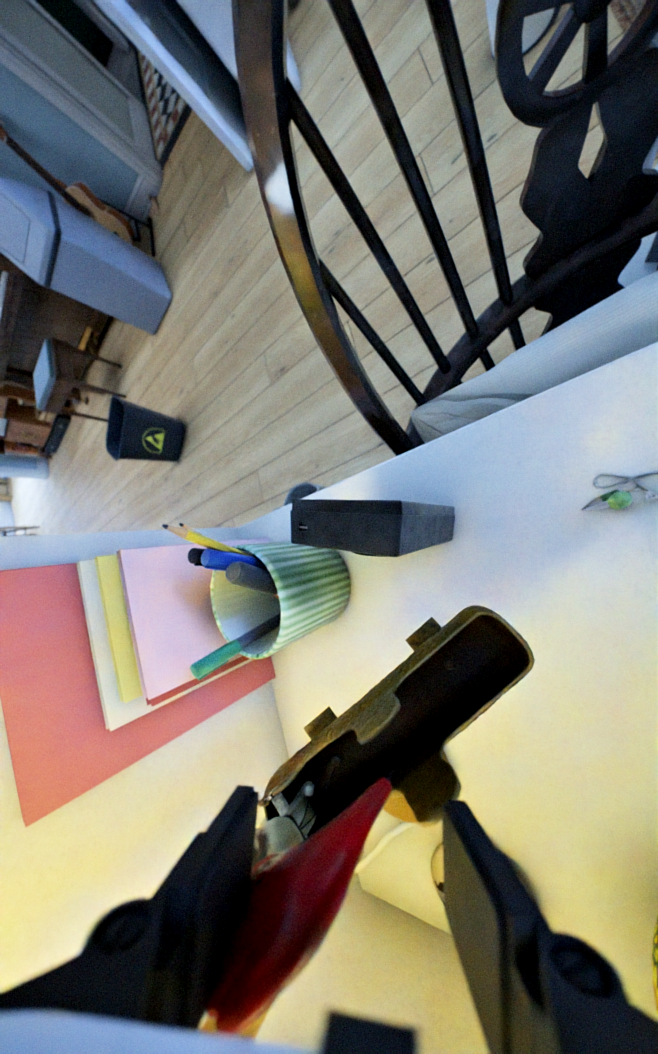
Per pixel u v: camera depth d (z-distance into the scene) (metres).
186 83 1.133
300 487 1.082
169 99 1.853
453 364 0.340
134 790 0.252
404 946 0.268
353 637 0.310
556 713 0.209
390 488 0.273
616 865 0.193
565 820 0.209
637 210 0.240
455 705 0.150
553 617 0.207
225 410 1.698
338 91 1.133
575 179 0.216
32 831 0.199
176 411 2.021
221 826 0.072
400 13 0.967
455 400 0.295
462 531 0.239
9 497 6.678
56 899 0.198
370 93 0.160
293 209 0.184
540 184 0.216
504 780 0.233
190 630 0.268
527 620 0.216
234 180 1.526
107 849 0.227
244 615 0.296
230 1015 0.053
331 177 0.185
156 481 2.272
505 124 0.827
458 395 0.292
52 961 0.188
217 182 1.610
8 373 2.774
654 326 0.215
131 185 1.936
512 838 0.231
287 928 0.062
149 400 2.249
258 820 0.332
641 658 0.181
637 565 0.179
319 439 1.315
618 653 0.187
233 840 0.070
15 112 1.498
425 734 0.149
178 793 0.278
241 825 0.076
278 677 0.384
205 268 1.723
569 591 0.201
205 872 0.059
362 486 0.290
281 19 0.129
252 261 1.486
